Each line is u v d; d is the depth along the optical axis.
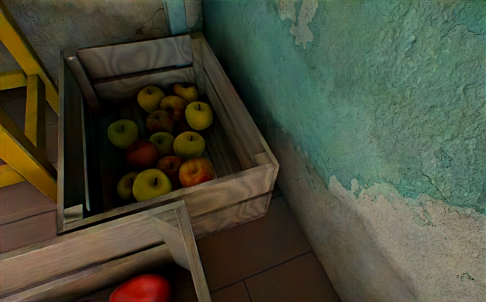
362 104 0.276
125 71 0.619
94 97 0.615
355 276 0.378
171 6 0.602
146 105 0.632
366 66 0.258
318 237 0.456
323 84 0.329
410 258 0.272
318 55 0.322
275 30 0.402
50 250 0.281
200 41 0.609
